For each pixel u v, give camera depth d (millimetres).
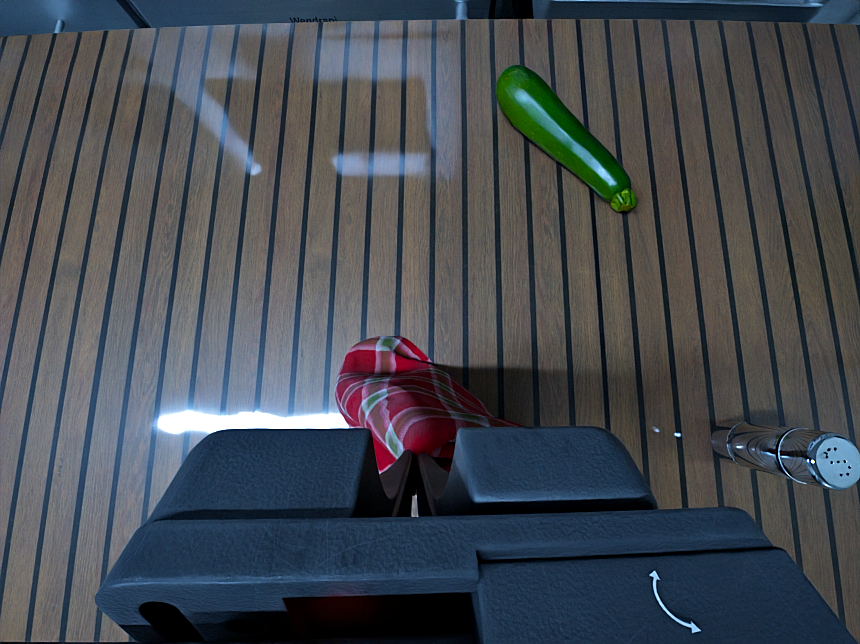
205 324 391
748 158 412
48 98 445
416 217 407
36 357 389
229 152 426
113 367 386
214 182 420
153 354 387
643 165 413
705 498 352
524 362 378
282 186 417
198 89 442
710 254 393
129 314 395
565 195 408
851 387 367
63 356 389
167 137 431
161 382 382
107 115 438
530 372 376
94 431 375
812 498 350
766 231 397
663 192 407
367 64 442
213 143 428
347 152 423
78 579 350
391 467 112
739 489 353
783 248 393
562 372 375
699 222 400
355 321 389
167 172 423
